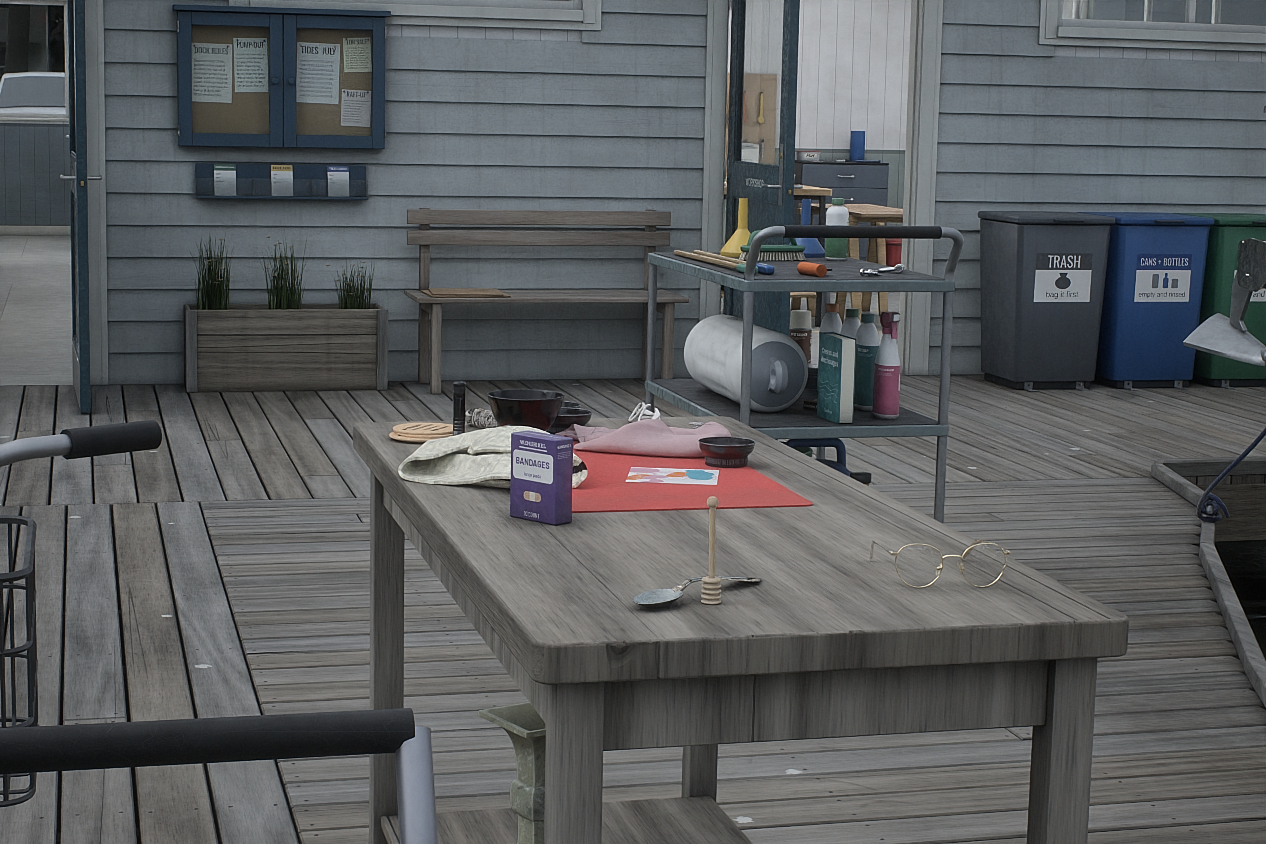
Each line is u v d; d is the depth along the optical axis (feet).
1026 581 7.565
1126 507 24.407
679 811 11.189
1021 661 6.965
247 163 32.835
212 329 32.023
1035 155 36.115
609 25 33.934
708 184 34.685
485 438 9.418
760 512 8.738
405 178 33.467
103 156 32.216
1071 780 7.166
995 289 34.933
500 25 33.449
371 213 33.406
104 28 31.967
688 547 8.018
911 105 35.616
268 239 32.694
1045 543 22.270
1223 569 20.395
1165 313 34.833
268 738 4.502
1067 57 36.020
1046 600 7.277
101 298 32.515
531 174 33.974
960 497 24.801
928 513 23.782
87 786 13.799
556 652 6.548
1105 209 36.598
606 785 14.072
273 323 32.241
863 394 17.960
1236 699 16.473
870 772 14.468
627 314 34.687
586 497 8.944
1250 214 36.308
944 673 7.038
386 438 10.418
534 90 33.775
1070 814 7.184
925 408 32.098
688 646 6.655
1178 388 35.048
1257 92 37.015
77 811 13.315
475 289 33.151
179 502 23.439
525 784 10.141
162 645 17.378
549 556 7.805
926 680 7.025
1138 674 17.148
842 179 51.484
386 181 33.394
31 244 61.926
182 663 16.844
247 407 30.656
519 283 34.159
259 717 4.534
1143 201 36.722
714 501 7.068
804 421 17.319
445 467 9.367
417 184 33.520
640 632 6.715
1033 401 33.138
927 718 7.046
